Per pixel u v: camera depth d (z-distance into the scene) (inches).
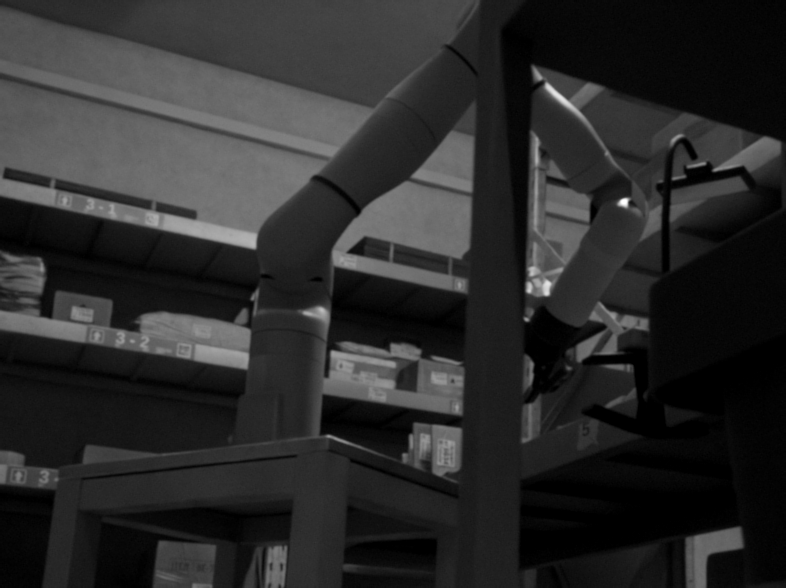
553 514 87.93
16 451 150.29
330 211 55.01
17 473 129.79
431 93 57.05
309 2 158.48
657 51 25.63
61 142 161.64
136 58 169.25
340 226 55.14
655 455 68.76
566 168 62.31
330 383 149.05
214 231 146.47
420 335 180.29
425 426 99.28
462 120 187.88
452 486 52.49
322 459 44.82
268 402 52.76
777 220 19.56
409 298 168.06
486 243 23.82
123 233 150.53
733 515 78.05
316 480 44.72
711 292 20.93
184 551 139.19
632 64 26.16
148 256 157.45
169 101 170.08
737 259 20.39
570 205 198.76
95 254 157.88
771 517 20.04
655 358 22.29
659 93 27.31
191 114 169.49
